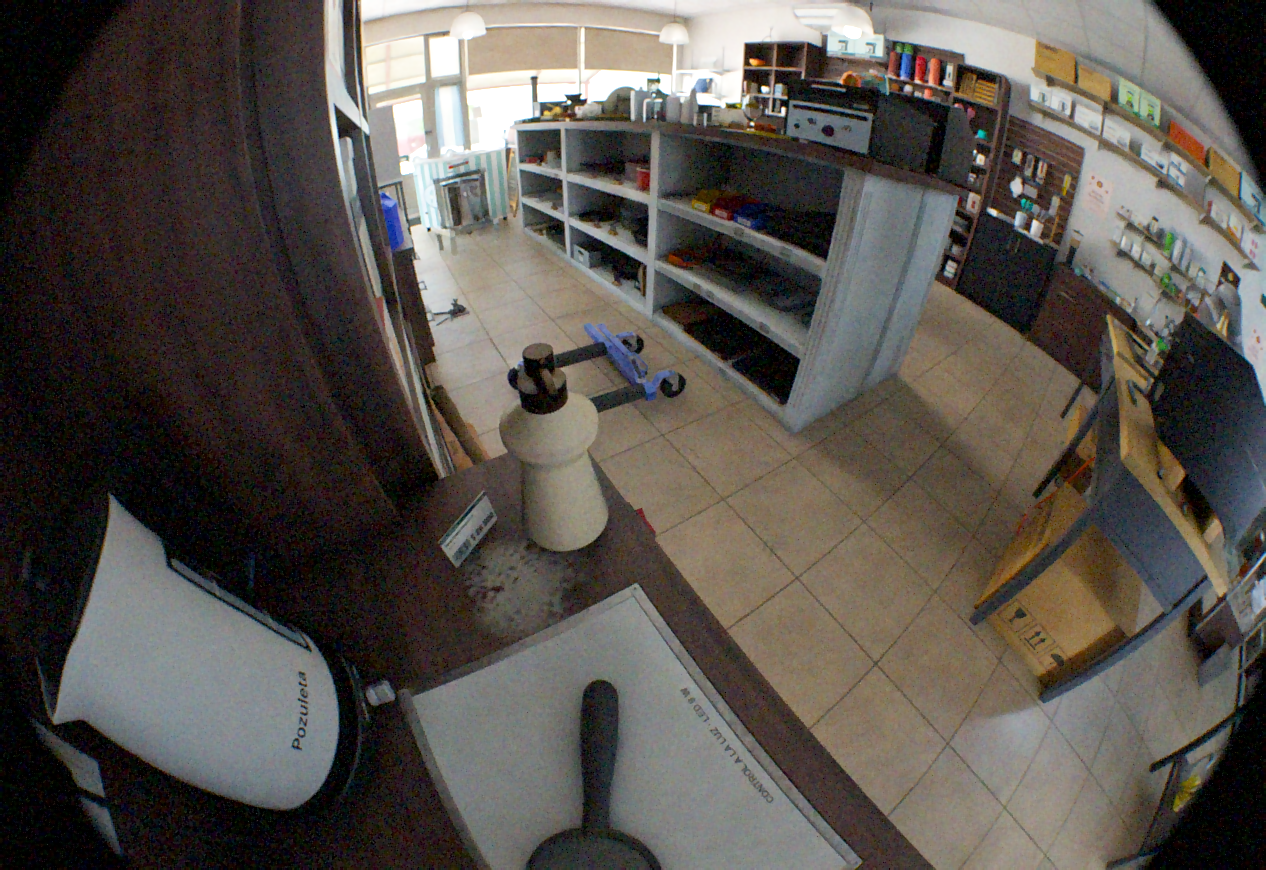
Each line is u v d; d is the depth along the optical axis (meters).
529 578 0.314
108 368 0.108
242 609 0.144
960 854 0.456
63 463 0.084
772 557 1.315
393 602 0.287
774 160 1.759
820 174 1.582
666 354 2.202
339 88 0.222
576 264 3.098
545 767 0.208
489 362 2.131
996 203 2.785
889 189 1.099
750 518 1.435
